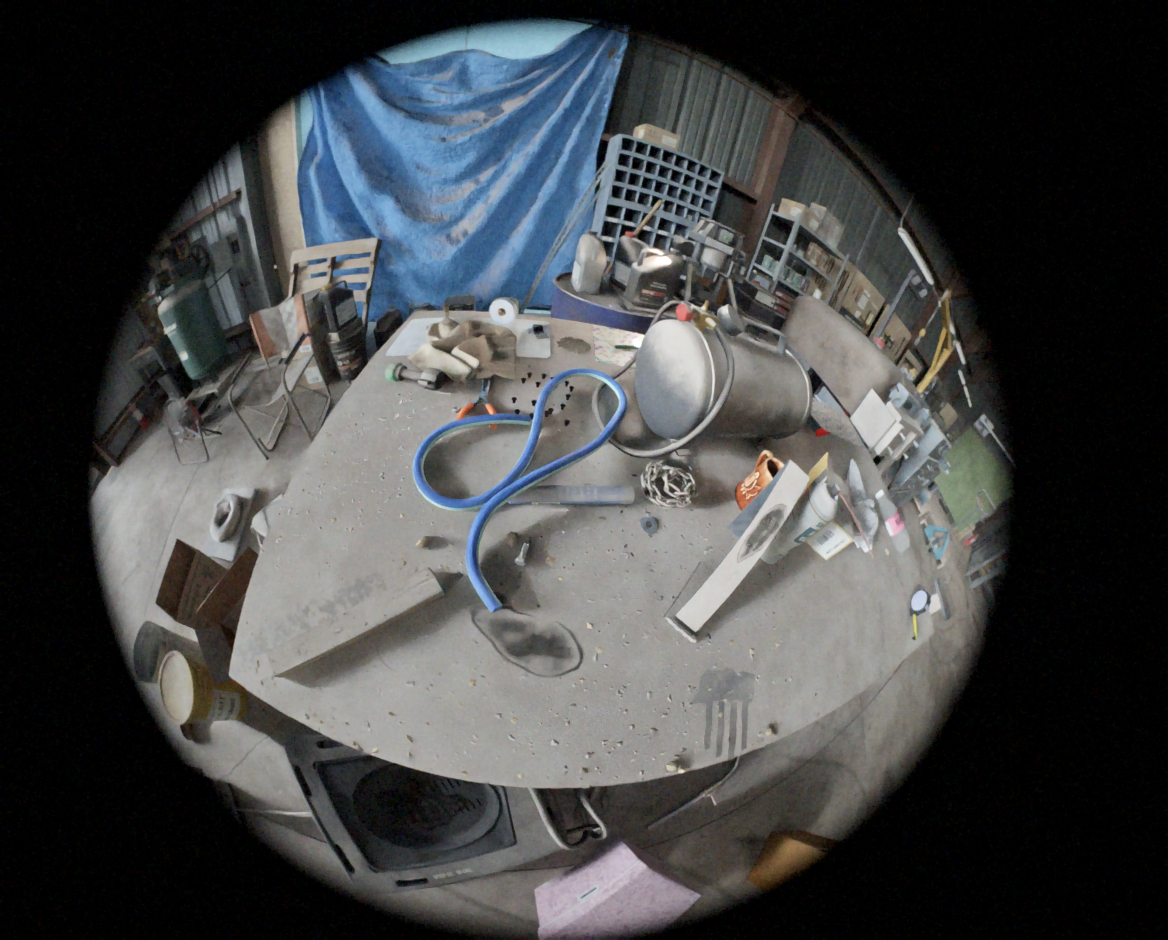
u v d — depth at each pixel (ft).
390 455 1.565
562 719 0.939
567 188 5.254
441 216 5.371
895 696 2.521
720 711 0.957
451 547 1.318
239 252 3.937
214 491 3.825
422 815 1.646
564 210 5.852
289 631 0.907
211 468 4.108
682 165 3.967
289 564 1.092
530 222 5.849
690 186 4.430
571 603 1.241
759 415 1.510
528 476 1.416
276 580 1.024
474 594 1.210
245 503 3.813
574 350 2.388
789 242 4.784
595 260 3.326
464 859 1.232
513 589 1.248
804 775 2.072
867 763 1.725
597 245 3.148
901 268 4.638
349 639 0.934
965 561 5.673
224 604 2.168
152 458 3.605
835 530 1.344
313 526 1.240
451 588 1.209
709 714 0.952
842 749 2.173
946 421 10.755
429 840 1.414
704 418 1.440
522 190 5.168
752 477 1.551
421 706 0.887
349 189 3.948
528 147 4.090
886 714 2.315
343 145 2.601
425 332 2.376
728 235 2.730
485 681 1.000
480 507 1.433
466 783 2.066
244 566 2.469
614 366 2.343
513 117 3.162
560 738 0.887
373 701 0.848
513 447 1.702
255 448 4.692
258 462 4.506
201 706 1.099
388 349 2.196
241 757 1.333
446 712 0.893
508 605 1.204
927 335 6.772
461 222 5.678
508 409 1.879
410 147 3.425
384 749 0.728
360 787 1.616
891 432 2.218
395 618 1.050
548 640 1.134
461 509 1.398
